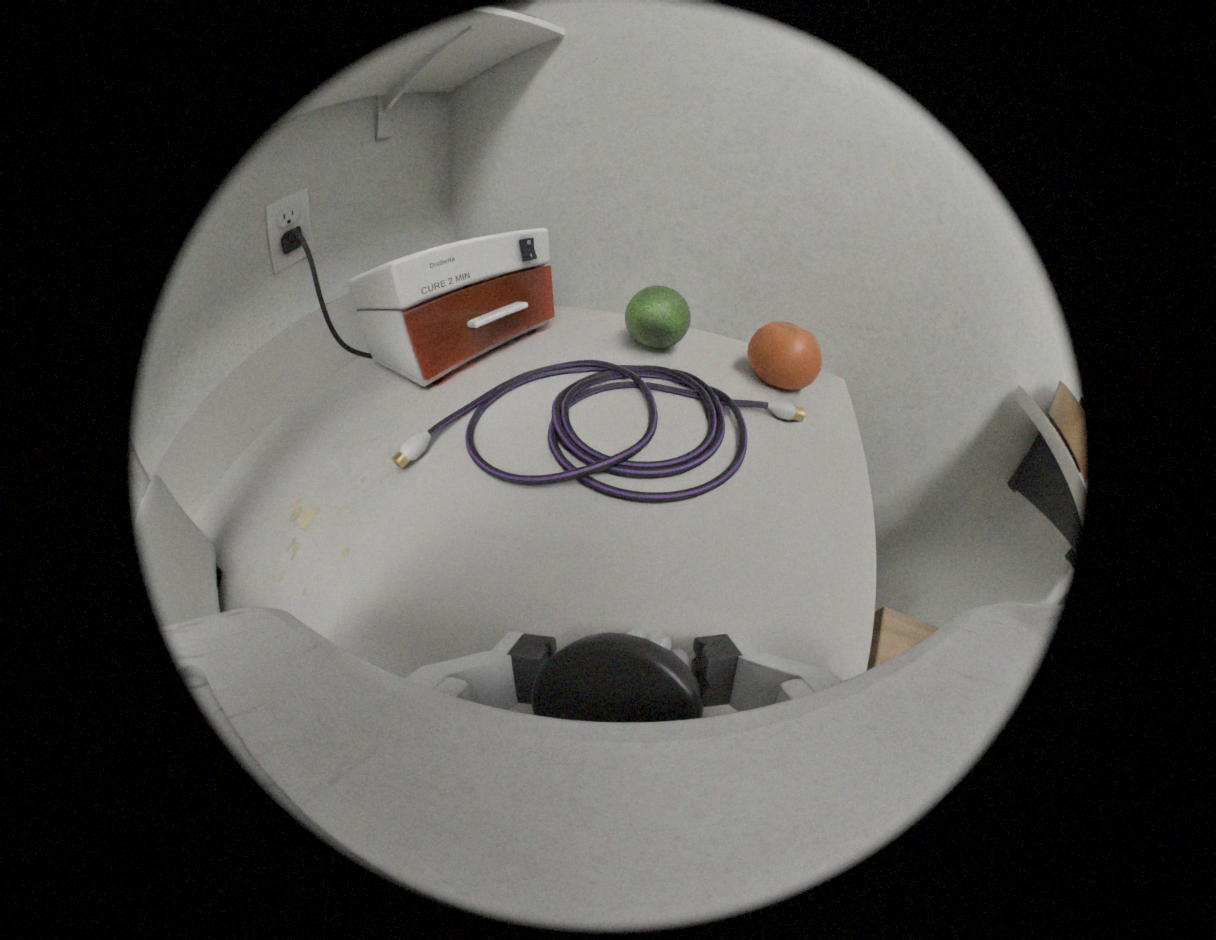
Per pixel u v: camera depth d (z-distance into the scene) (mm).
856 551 108
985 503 161
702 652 67
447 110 163
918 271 120
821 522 122
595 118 163
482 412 186
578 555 116
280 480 141
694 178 187
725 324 285
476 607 98
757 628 90
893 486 266
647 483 143
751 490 139
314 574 95
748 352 213
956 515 207
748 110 100
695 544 119
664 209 226
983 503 164
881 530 310
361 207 194
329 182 121
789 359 180
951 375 149
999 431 117
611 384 201
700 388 189
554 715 52
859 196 112
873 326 189
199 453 96
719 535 121
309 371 245
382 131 115
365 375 257
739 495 137
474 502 135
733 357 251
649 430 163
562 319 324
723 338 286
